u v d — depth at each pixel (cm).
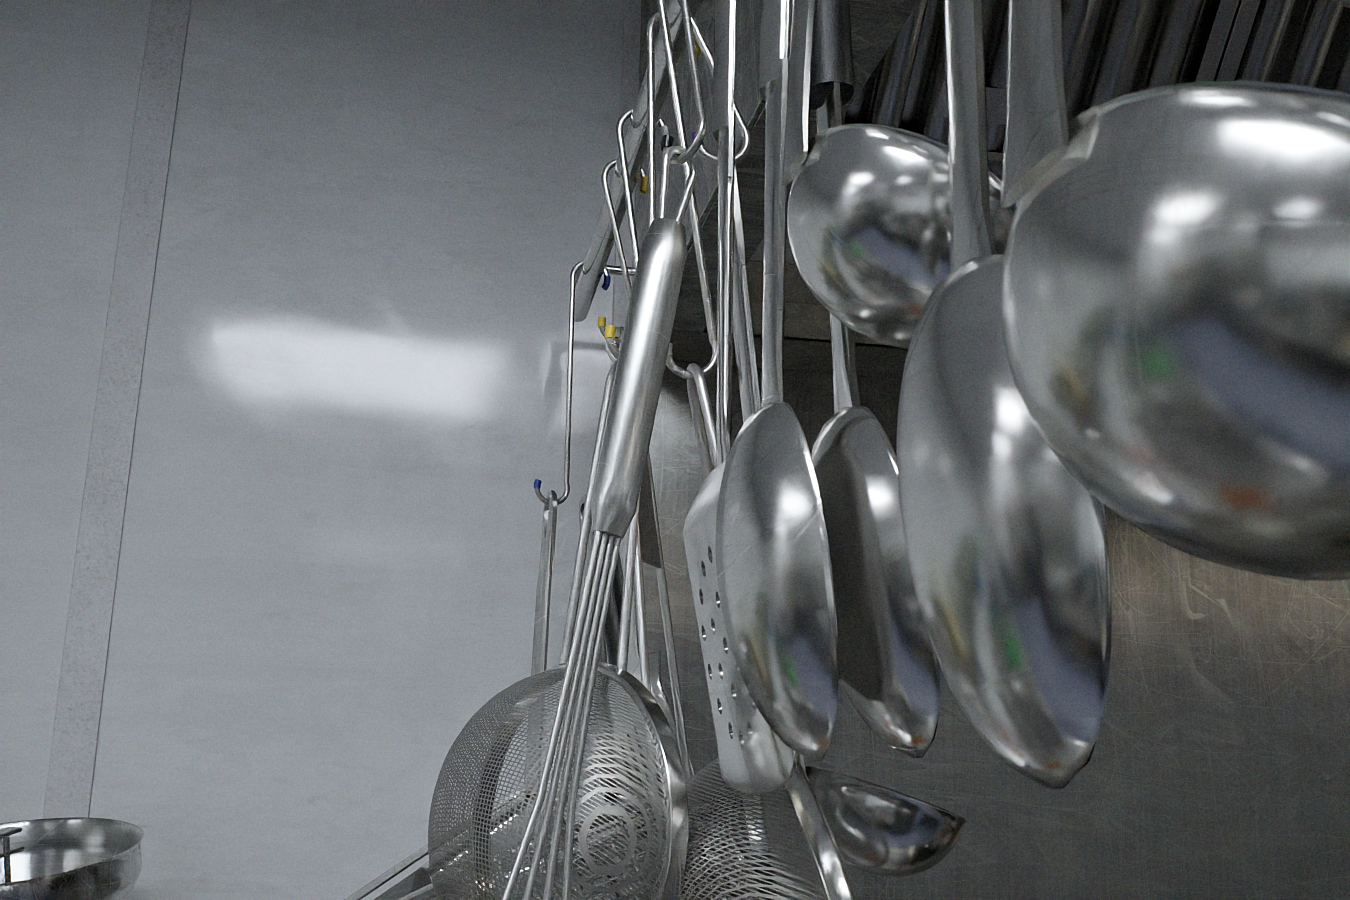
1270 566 17.8
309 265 112.4
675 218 53.9
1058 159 17.7
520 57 120.5
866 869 50.0
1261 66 105.9
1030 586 21.3
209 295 110.2
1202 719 117.4
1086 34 106.7
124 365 107.4
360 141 115.8
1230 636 119.8
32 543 103.1
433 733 105.4
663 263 52.1
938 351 23.5
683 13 55.7
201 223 111.5
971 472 22.2
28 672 100.9
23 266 107.9
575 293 100.6
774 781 41.8
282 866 101.0
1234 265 15.2
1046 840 112.2
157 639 103.2
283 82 115.7
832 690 32.7
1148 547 120.3
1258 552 17.4
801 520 33.1
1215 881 114.1
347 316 111.9
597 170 119.2
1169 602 119.4
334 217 113.7
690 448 114.5
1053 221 17.4
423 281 113.9
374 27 118.5
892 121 104.7
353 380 110.8
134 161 111.4
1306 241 14.8
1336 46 109.0
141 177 111.2
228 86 114.7
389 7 119.3
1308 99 15.2
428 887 58.9
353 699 104.8
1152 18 106.4
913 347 24.3
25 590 102.2
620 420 50.3
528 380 113.5
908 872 49.7
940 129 105.4
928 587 23.2
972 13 25.5
